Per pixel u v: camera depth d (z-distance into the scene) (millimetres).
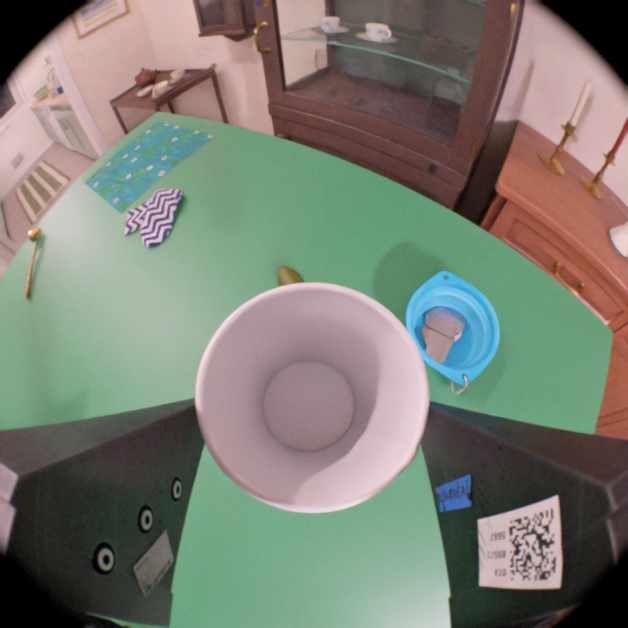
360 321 123
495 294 432
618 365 597
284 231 490
